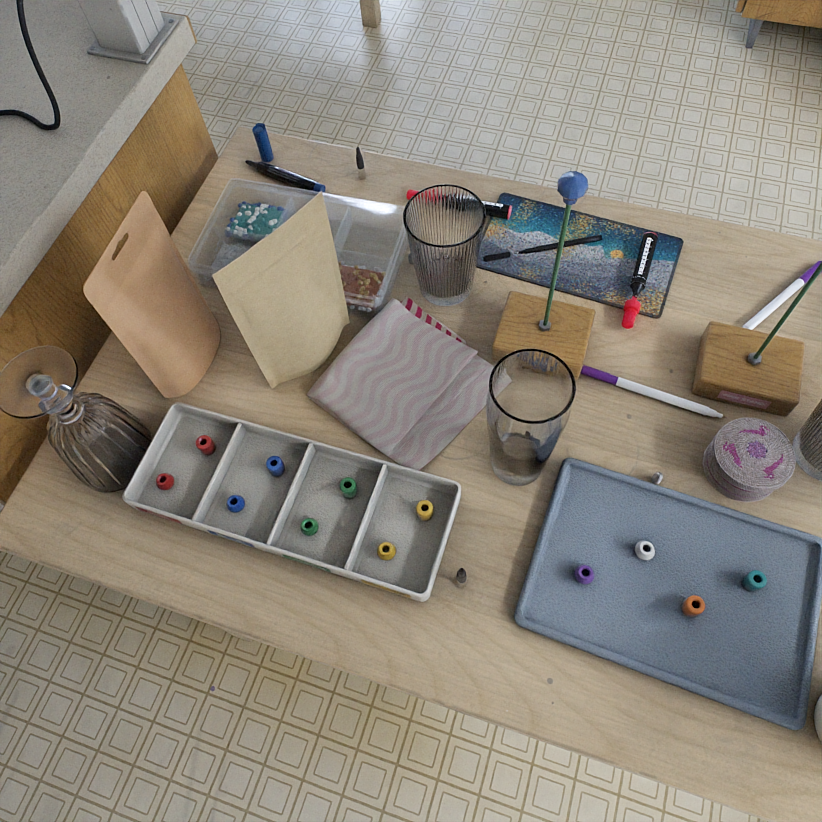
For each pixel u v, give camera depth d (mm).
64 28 862
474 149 1976
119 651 1387
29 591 1454
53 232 741
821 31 2126
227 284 624
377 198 917
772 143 1923
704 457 719
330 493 724
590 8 2239
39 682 1368
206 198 934
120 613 1422
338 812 1237
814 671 624
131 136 837
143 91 819
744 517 680
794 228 1782
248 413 778
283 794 1255
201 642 1386
